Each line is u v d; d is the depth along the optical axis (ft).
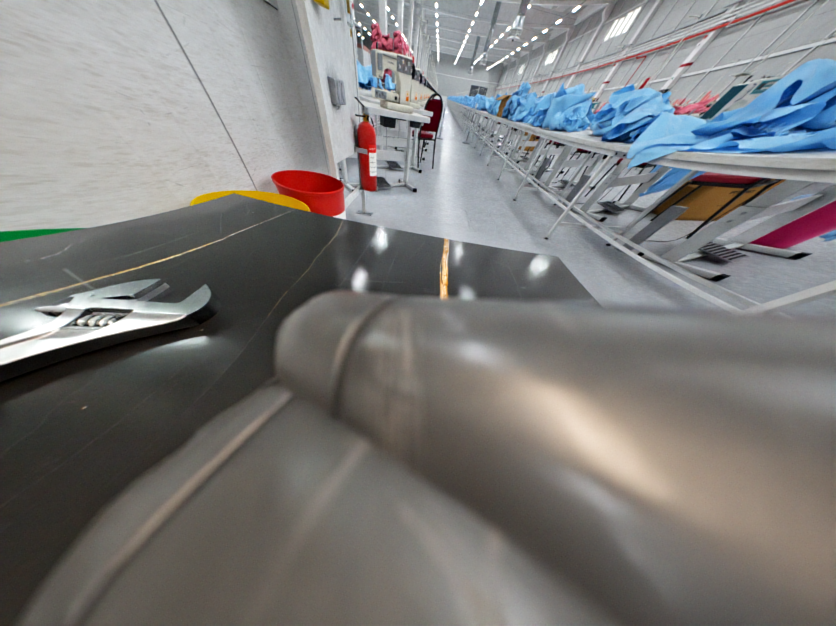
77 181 2.192
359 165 6.025
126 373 0.629
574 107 9.064
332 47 4.132
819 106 4.708
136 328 0.671
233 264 0.998
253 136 3.651
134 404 0.581
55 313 0.695
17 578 0.436
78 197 2.197
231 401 0.594
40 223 2.077
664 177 7.402
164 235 1.069
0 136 1.970
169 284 0.862
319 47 3.733
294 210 1.505
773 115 4.793
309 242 1.236
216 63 3.165
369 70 16.020
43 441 0.536
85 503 0.478
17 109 2.019
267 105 3.912
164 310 0.712
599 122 8.125
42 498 0.485
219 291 0.869
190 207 1.286
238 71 3.437
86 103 2.247
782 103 5.122
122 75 2.428
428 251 1.366
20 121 2.024
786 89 5.088
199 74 2.977
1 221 1.973
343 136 4.816
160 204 2.620
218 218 1.258
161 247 1.006
